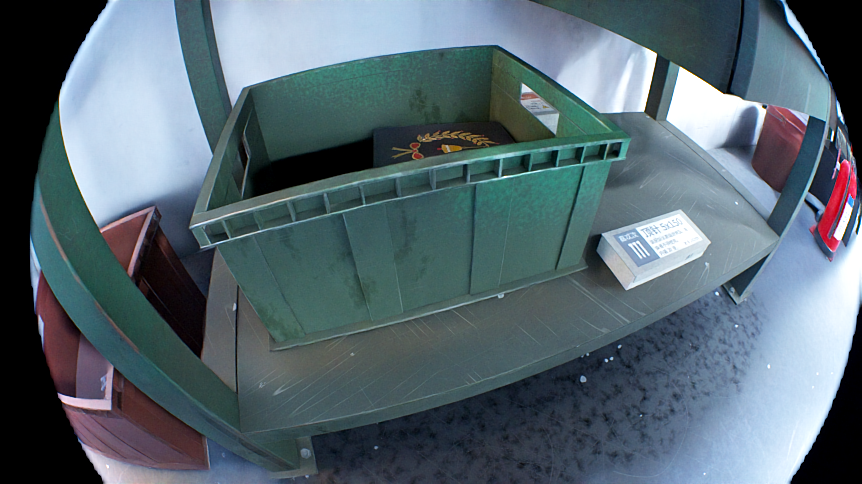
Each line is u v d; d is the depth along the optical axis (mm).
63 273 117
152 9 362
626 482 426
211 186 272
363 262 336
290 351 385
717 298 659
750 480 354
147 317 209
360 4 537
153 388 216
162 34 413
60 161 105
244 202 254
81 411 228
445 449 489
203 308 630
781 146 872
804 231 817
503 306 431
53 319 403
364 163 602
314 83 477
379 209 301
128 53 392
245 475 430
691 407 498
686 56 244
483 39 655
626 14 292
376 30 582
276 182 562
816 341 522
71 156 432
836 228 644
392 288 375
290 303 347
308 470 448
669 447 454
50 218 96
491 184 320
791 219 478
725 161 1080
